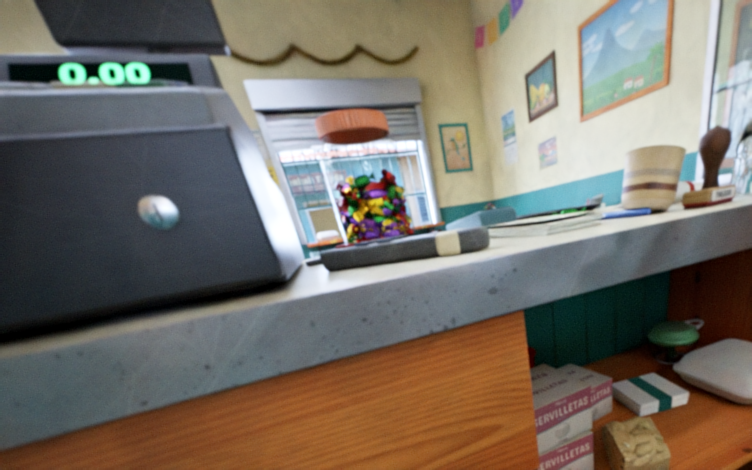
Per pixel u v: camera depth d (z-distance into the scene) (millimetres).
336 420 251
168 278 213
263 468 241
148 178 196
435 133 3777
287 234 377
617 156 2485
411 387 267
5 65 307
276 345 208
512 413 316
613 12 2189
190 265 216
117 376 182
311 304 209
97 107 199
